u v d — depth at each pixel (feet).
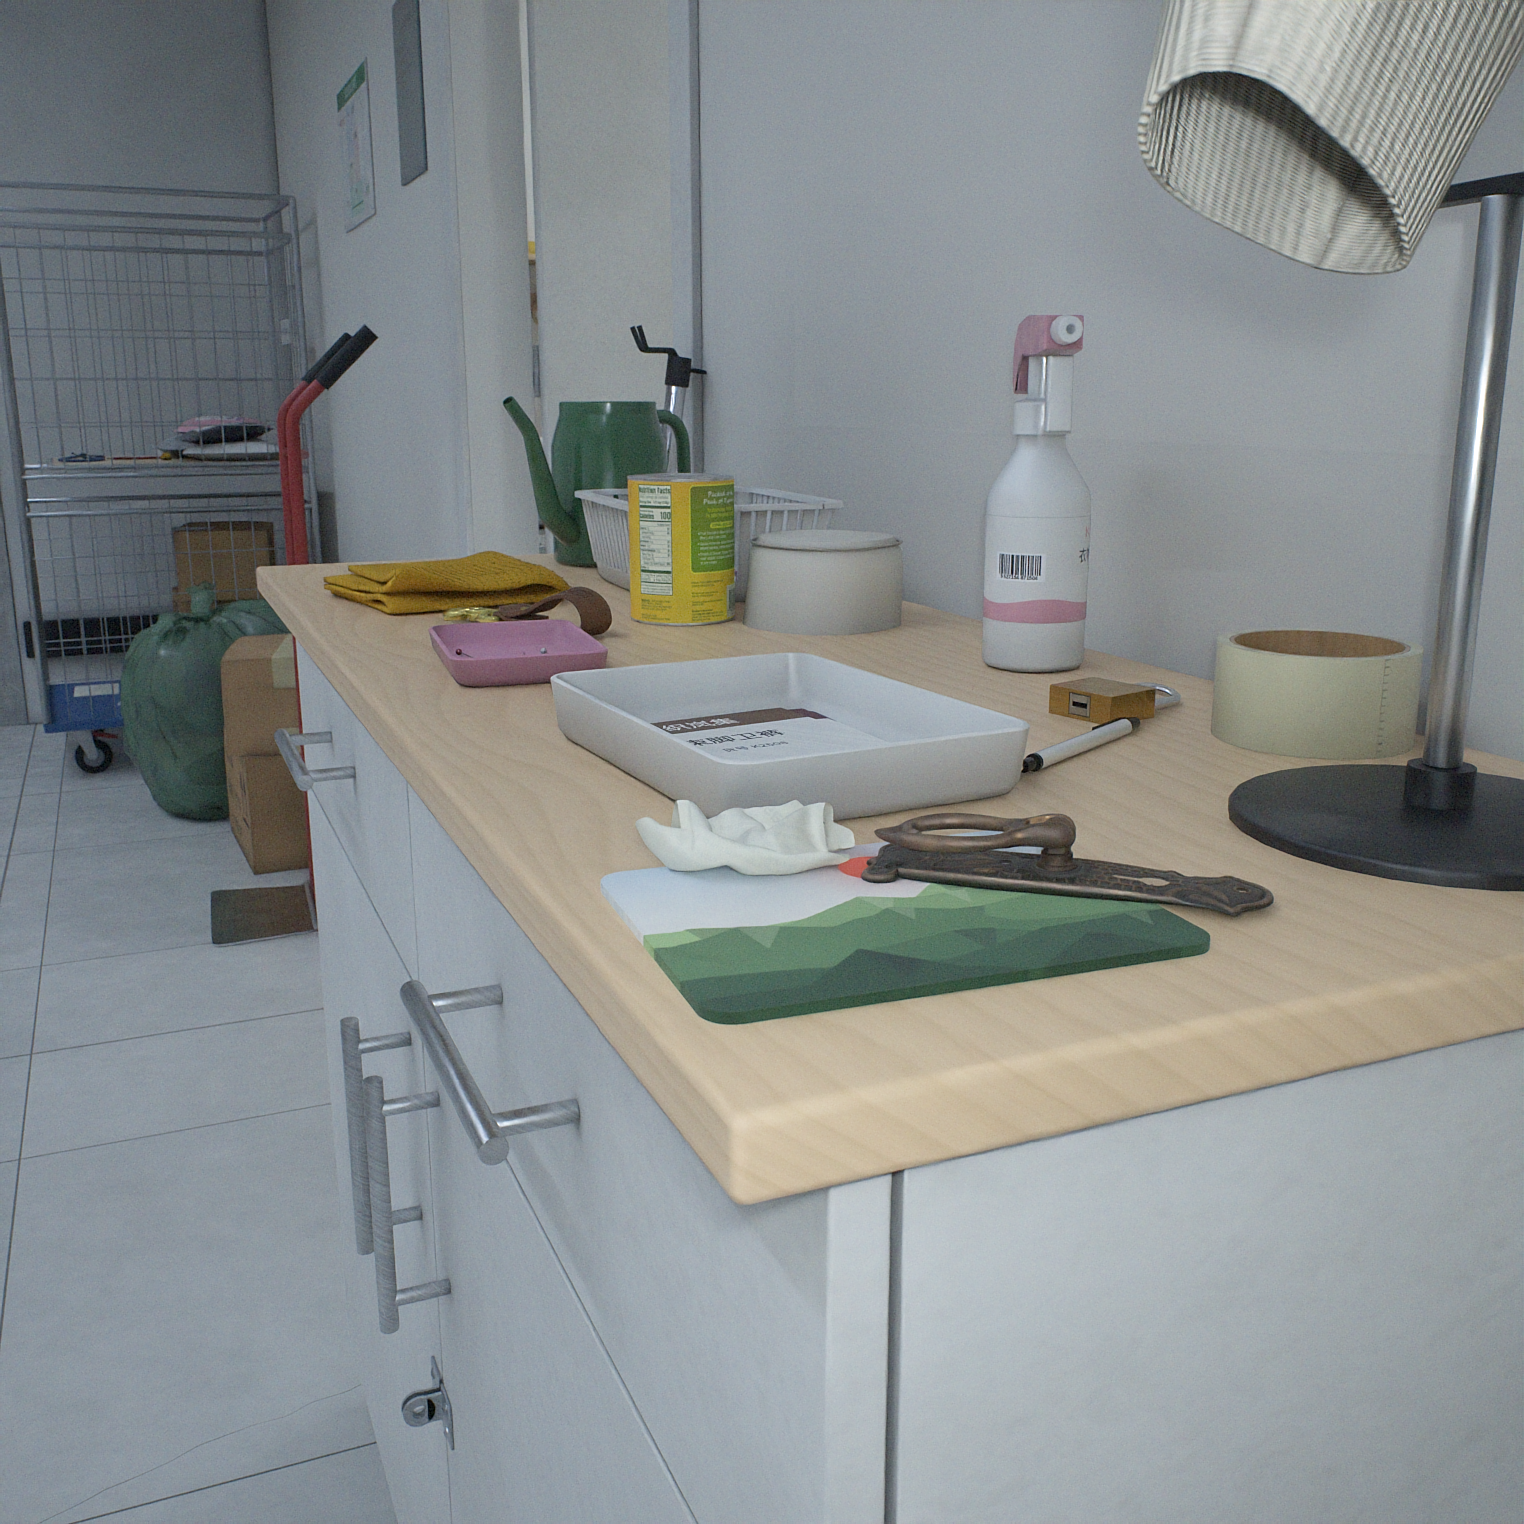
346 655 3.055
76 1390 5.342
